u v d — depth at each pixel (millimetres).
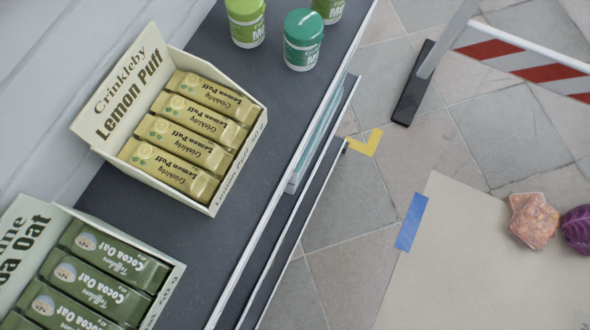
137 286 376
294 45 478
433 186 1196
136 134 438
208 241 452
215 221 460
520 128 1273
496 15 1431
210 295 431
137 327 408
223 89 447
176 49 432
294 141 497
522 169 1223
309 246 1129
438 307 1075
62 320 360
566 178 1215
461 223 1157
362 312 1070
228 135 432
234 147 434
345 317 1065
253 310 946
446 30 1045
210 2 559
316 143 668
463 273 1107
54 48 335
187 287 434
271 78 529
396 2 1444
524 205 1131
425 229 1149
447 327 1057
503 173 1218
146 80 428
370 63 1350
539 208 1122
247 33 509
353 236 1142
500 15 1432
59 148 397
